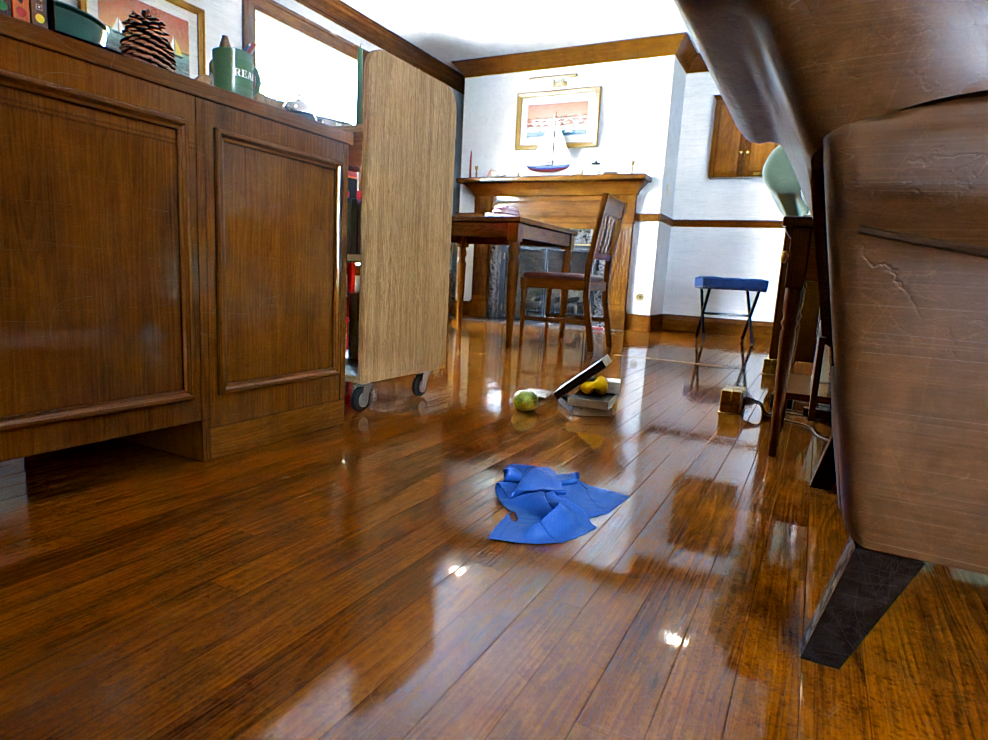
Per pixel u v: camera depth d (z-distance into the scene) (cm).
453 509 111.9
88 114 102.1
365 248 168.9
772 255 537.5
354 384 226.0
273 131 135.7
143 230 112.8
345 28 491.5
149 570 84.2
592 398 195.5
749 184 539.3
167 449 135.4
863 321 63.4
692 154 558.0
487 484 126.2
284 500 111.7
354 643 70.4
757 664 70.7
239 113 127.5
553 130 552.3
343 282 161.5
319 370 157.0
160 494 111.3
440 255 202.0
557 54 547.4
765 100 102.9
